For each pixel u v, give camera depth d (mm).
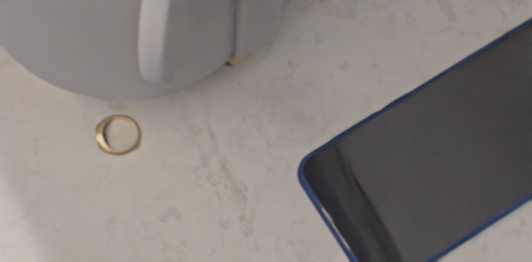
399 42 498
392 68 495
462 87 484
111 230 470
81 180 475
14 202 472
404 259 463
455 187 472
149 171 478
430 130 478
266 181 479
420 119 479
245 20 389
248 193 477
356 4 502
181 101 487
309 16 500
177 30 330
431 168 474
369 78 493
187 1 337
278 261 470
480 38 501
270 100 489
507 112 482
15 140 479
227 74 491
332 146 475
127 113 484
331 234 474
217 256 469
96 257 467
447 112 481
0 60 488
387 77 494
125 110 485
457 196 471
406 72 495
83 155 478
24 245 467
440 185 472
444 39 500
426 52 498
